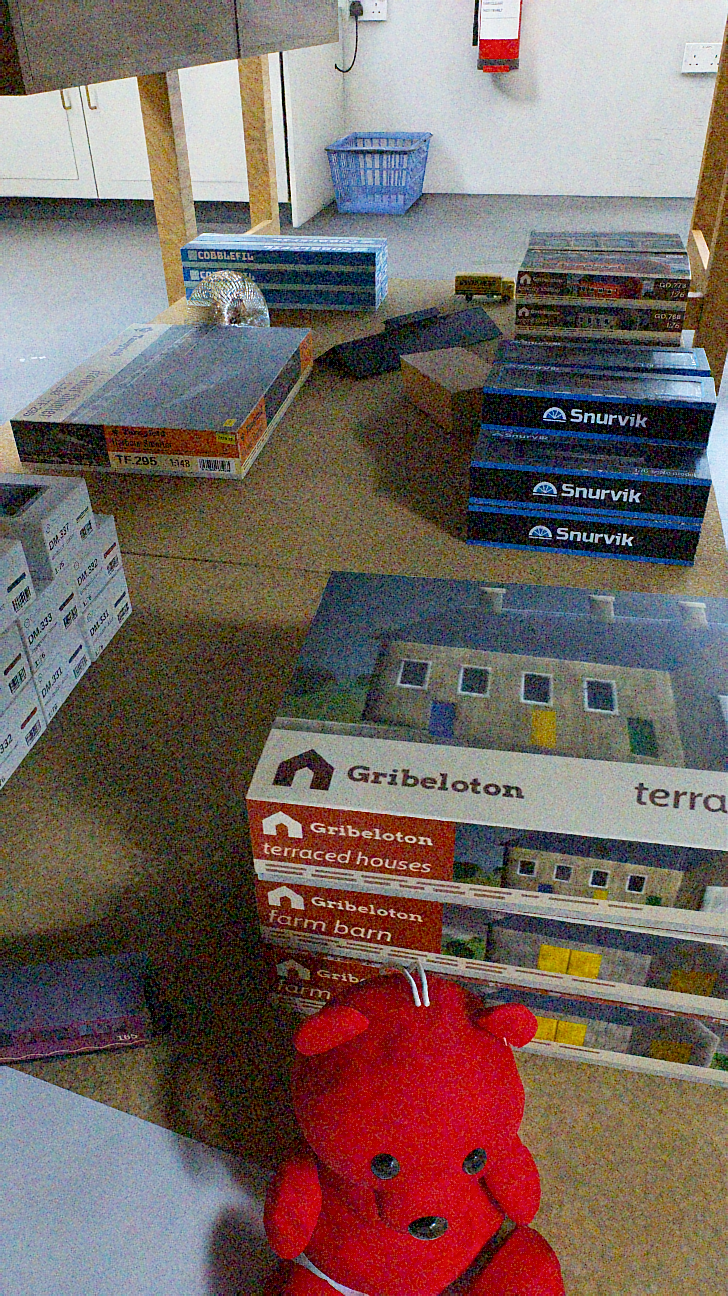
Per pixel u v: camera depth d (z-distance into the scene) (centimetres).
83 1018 43.3
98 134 309.8
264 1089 44.8
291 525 93.1
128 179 315.9
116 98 301.7
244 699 70.0
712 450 154.3
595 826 36.6
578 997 42.6
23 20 69.5
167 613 80.1
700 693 43.4
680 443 85.0
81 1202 40.7
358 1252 34.4
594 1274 38.1
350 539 90.4
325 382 127.8
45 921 53.3
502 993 43.4
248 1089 44.8
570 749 40.3
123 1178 41.5
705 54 317.4
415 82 343.7
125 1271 38.5
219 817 59.9
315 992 46.5
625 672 44.8
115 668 73.6
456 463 104.7
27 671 64.0
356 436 111.8
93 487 101.3
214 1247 39.1
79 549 69.7
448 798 38.0
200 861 56.8
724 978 39.6
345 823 38.2
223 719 68.1
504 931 40.8
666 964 39.9
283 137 297.9
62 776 63.3
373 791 38.4
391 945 43.0
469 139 350.8
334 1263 35.2
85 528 70.4
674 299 110.5
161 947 51.7
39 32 71.6
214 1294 37.7
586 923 39.4
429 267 263.3
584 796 37.9
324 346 141.2
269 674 72.5
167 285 185.7
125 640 76.8
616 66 327.3
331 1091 30.3
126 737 66.6
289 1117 43.7
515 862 37.9
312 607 80.4
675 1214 39.9
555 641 47.1
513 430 88.6
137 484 101.7
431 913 41.1
